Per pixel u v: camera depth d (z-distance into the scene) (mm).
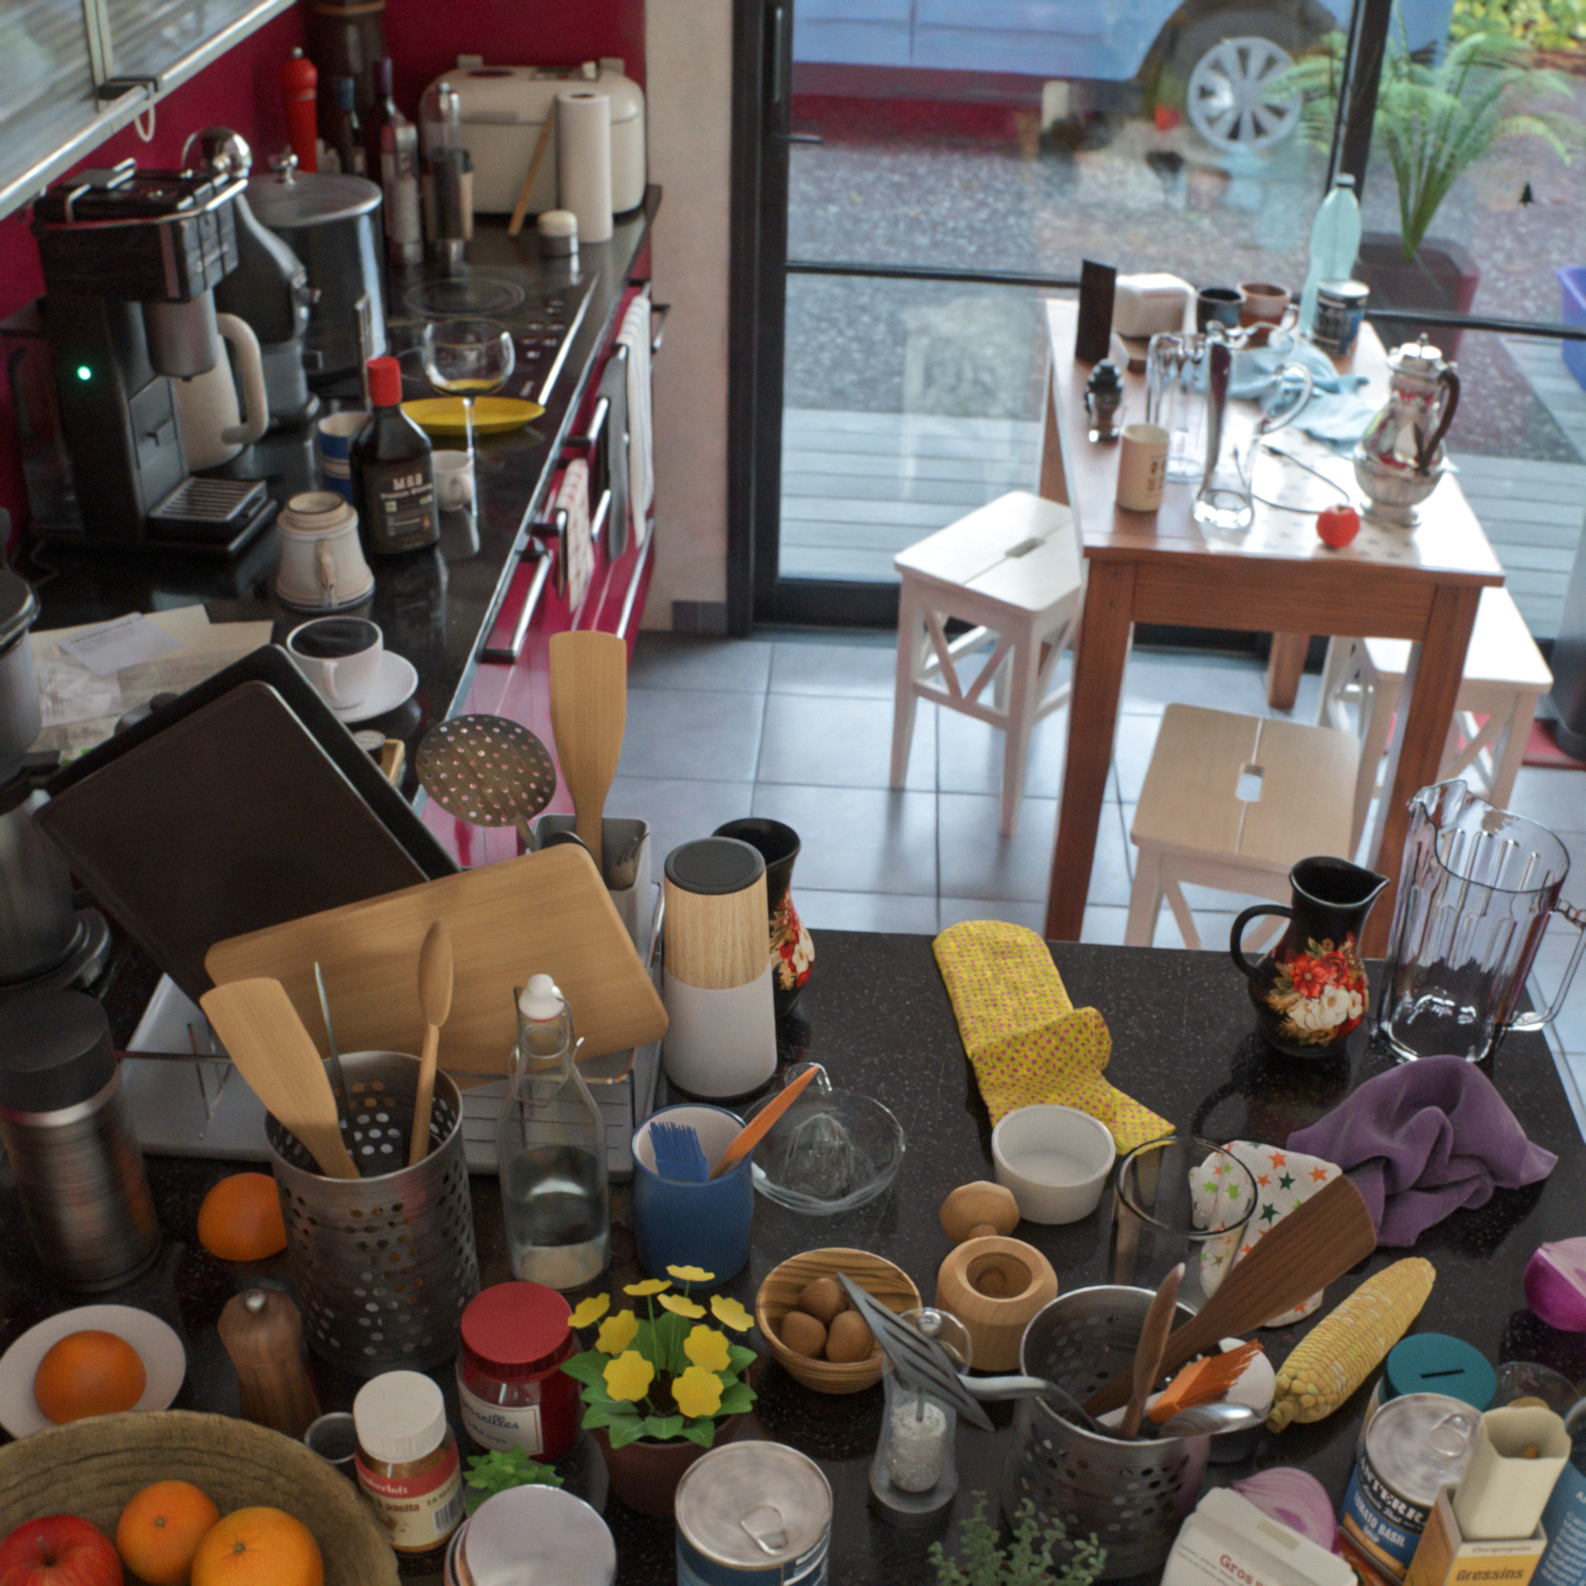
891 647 4056
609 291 3014
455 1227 1269
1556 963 3300
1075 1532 1183
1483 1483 1034
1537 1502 1038
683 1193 1321
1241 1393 1248
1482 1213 1475
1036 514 3523
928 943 1711
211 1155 1459
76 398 2123
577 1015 1415
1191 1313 1203
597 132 3097
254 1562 1097
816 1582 1111
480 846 2295
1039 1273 1322
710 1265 1366
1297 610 2775
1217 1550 1053
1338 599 2761
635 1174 1343
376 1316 1269
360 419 2358
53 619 2118
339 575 2140
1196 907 3379
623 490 2954
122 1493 1191
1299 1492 1198
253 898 1502
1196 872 2750
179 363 2115
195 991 1554
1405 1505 1127
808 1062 1580
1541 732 3902
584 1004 1409
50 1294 1350
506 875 1341
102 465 2171
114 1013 1592
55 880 1560
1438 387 2639
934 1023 1625
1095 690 2861
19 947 1555
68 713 1957
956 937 1705
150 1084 1520
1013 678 3341
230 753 1421
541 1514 1087
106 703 1974
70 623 2112
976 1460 1276
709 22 3320
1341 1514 1200
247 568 2225
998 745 3770
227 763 1427
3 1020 1263
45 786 1475
